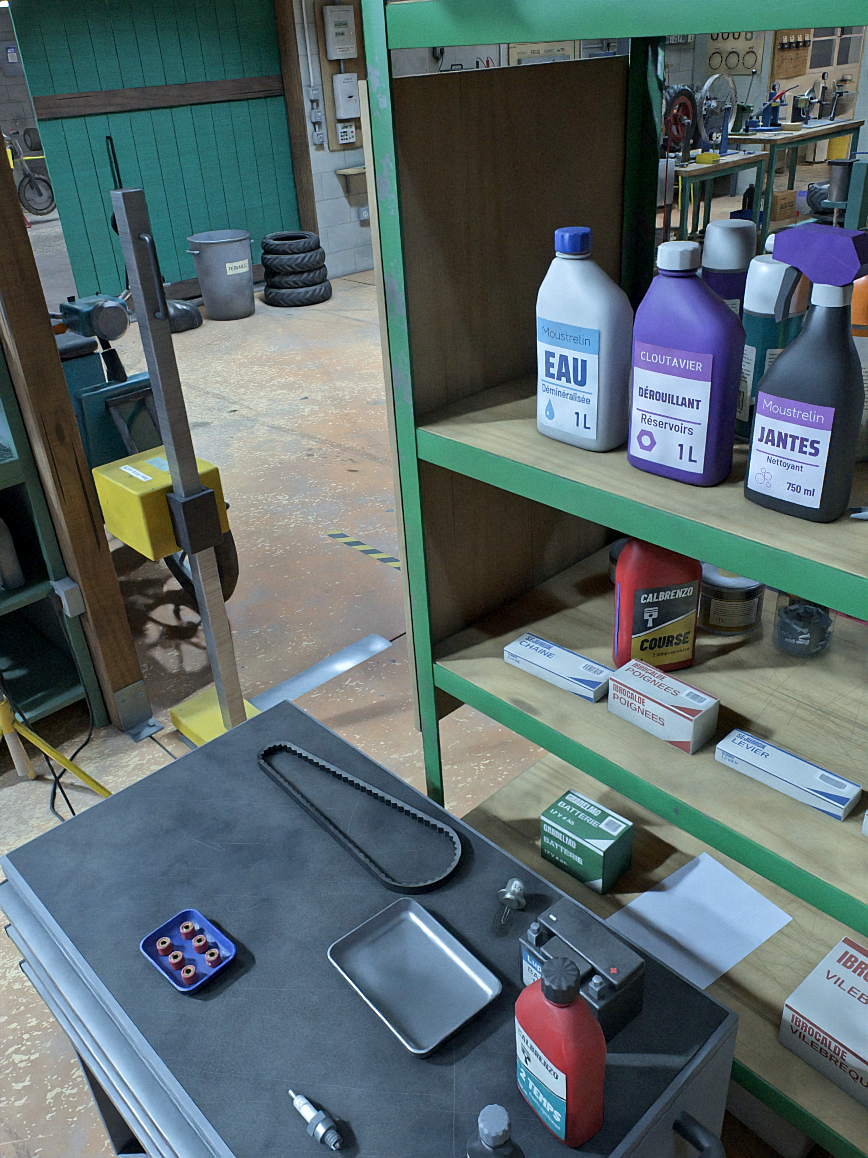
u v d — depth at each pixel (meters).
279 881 1.164
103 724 2.752
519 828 1.589
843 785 1.082
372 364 5.656
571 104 1.257
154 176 6.708
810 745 1.177
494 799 1.652
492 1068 0.940
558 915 0.997
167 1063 0.964
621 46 3.241
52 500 2.385
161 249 6.917
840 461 0.882
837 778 1.092
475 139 1.163
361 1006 1.008
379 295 1.150
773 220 7.779
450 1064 0.946
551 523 1.534
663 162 6.236
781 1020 1.261
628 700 1.220
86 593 2.499
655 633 1.283
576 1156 0.862
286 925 1.106
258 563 3.568
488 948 1.063
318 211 7.433
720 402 0.951
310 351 5.964
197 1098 0.930
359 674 2.911
